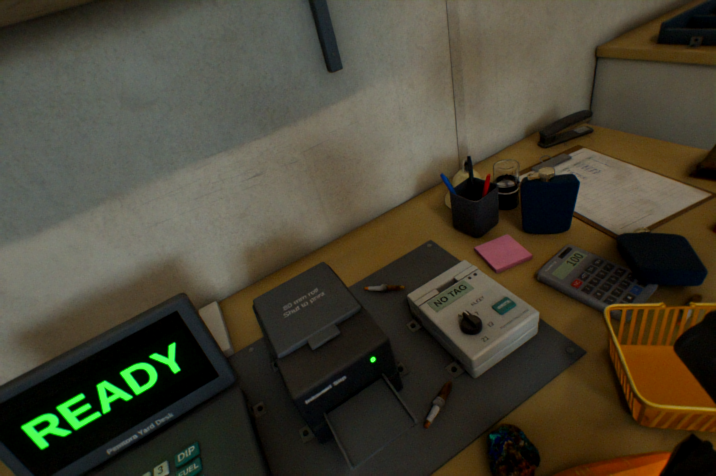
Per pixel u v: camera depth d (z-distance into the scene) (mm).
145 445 547
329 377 458
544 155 931
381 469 476
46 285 649
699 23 935
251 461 490
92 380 512
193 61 605
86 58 541
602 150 915
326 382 458
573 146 961
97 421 524
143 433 551
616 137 945
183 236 724
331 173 818
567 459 438
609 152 901
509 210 822
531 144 1021
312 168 791
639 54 952
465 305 580
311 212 838
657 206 715
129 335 520
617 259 646
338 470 487
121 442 542
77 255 651
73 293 675
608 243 679
